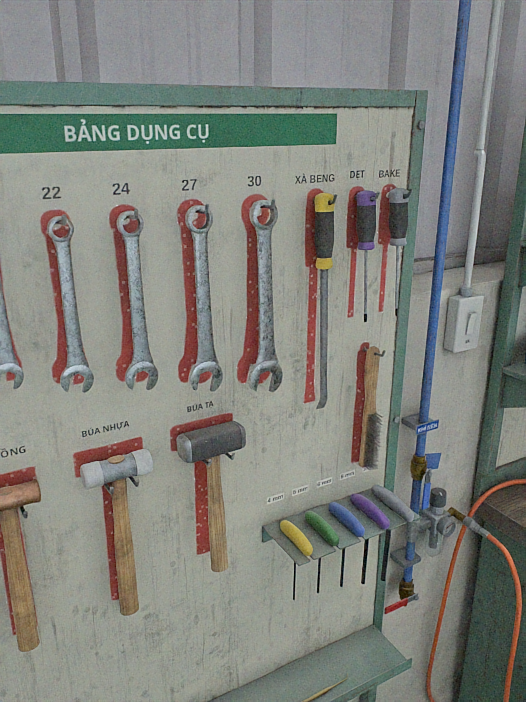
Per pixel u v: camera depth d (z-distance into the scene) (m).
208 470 1.102
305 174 1.074
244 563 1.279
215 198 1.005
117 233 0.944
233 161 1.001
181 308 1.034
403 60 1.345
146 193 0.947
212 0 1.105
